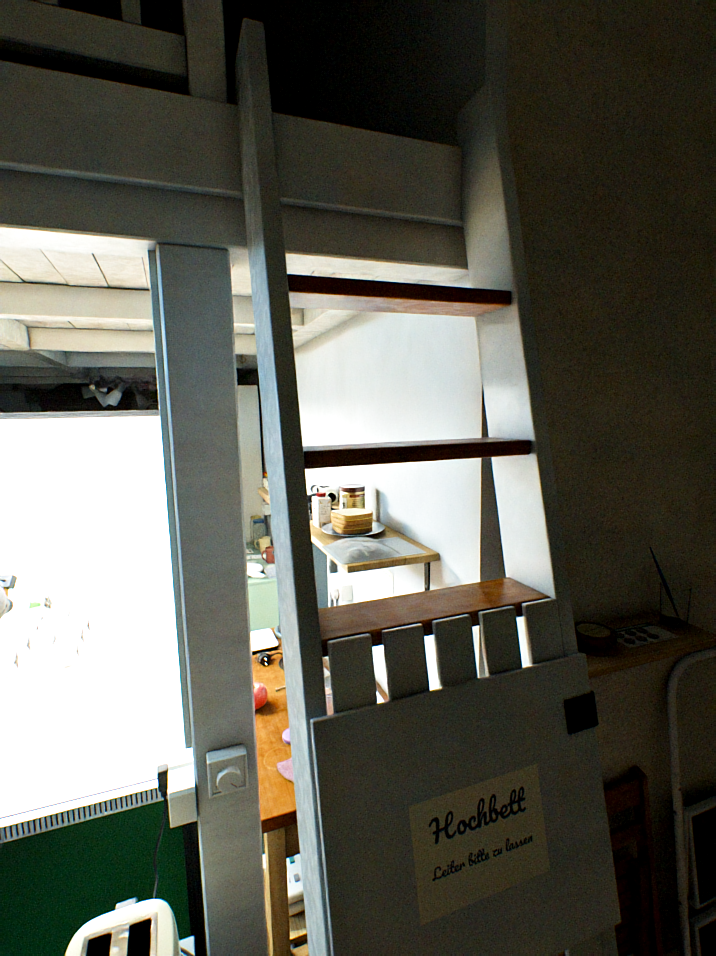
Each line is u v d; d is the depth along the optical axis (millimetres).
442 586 1240
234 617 918
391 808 639
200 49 790
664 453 1237
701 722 1417
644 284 1149
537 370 824
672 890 1462
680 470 1265
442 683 693
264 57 715
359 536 1392
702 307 1224
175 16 1952
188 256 819
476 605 766
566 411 1112
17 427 2252
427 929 638
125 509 2447
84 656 2057
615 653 1075
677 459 1256
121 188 774
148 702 1717
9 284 1525
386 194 903
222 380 861
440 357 1174
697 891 1336
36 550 2336
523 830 699
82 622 2218
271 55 2137
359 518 1395
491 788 690
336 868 607
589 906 723
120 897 1629
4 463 2251
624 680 1283
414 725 662
